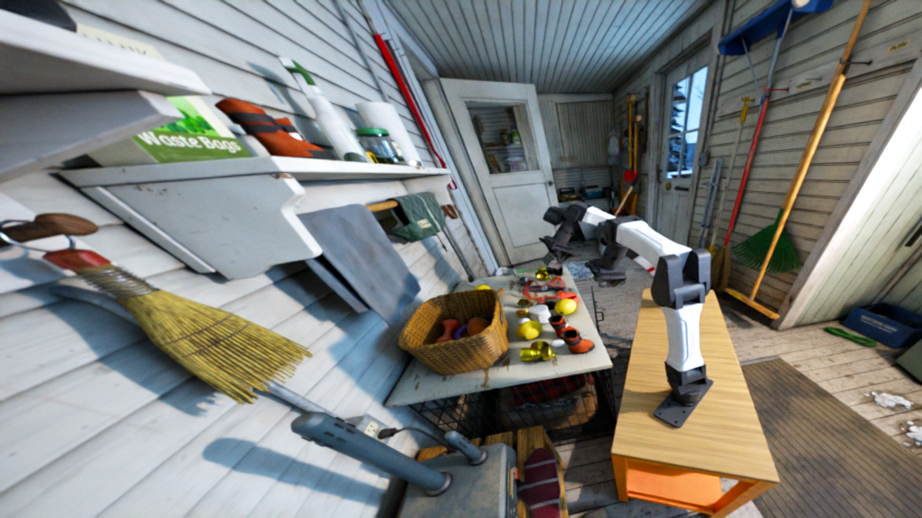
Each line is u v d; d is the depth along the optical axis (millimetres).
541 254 3433
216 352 314
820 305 1597
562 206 3929
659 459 524
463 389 680
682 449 538
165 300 284
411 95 1369
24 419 238
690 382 581
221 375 317
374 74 1061
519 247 3212
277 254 385
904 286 1517
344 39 950
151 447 301
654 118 2462
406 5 1403
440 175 1042
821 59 1091
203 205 330
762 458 510
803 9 980
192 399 344
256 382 346
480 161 2504
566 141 3461
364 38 1088
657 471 855
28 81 181
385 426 594
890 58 888
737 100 1513
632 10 1560
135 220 325
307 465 457
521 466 676
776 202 1464
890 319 1577
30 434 239
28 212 254
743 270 1852
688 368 558
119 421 289
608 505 890
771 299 1677
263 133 394
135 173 296
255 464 389
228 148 361
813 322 1717
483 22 1599
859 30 934
